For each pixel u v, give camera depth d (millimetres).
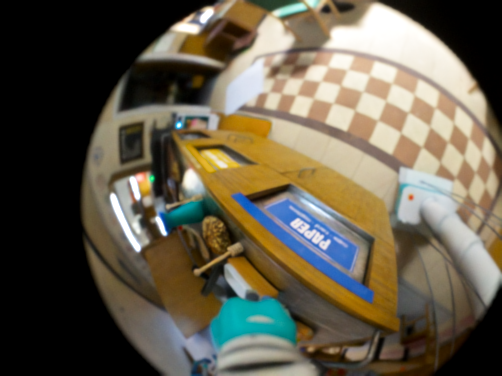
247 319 69
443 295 617
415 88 456
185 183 407
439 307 627
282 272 193
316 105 964
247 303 89
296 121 1112
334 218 399
